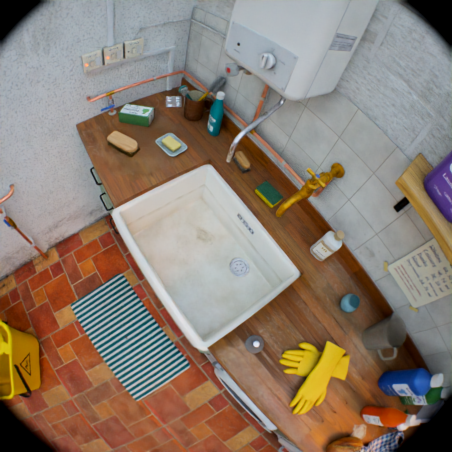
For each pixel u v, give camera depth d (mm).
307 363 708
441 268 567
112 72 941
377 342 796
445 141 435
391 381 645
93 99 955
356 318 834
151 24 824
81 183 1382
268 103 884
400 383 595
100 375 1292
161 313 1579
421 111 457
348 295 874
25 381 898
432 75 373
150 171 973
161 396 1312
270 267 1031
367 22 397
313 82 521
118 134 981
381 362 757
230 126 1124
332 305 845
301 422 629
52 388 1144
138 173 959
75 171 1274
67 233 1638
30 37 522
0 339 868
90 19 641
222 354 713
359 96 593
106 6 628
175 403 1305
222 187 1042
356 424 623
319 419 637
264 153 1039
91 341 1385
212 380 1424
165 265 1063
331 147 763
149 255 1070
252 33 504
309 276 884
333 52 452
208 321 986
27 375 986
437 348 642
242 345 736
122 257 1702
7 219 1040
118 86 1030
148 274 817
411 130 511
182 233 1145
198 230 1165
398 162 584
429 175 428
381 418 533
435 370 663
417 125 488
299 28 406
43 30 539
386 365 752
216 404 1345
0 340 865
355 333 805
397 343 802
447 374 600
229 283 1076
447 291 562
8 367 1045
